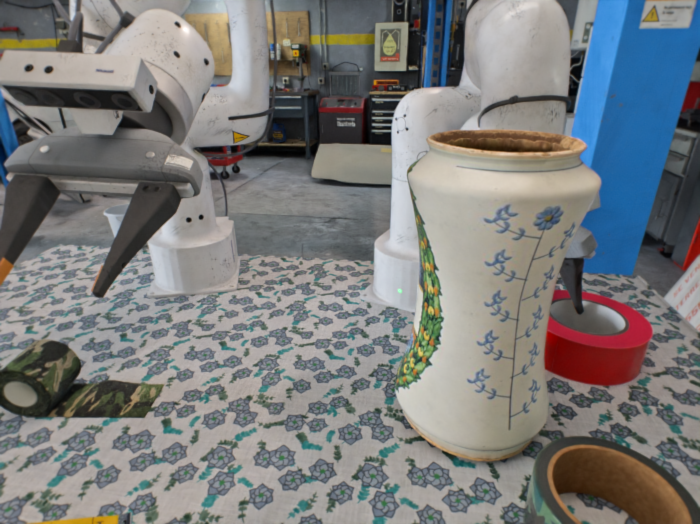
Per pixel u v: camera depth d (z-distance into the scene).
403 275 0.587
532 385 0.358
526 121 0.393
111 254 0.272
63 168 0.305
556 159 0.280
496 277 0.309
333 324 0.575
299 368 0.491
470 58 0.431
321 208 4.099
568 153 0.280
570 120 3.718
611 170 1.039
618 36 0.930
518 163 0.279
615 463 0.325
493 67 0.388
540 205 0.274
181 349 0.526
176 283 0.643
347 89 6.447
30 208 0.292
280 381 0.471
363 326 0.570
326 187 4.822
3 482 0.358
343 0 5.989
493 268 0.306
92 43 0.391
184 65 0.354
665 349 0.521
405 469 0.367
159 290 0.654
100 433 0.405
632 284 0.677
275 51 0.591
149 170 0.298
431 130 0.524
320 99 6.572
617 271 1.146
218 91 0.596
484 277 0.311
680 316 0.590
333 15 6.084
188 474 0.364
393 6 5.712
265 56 0.580
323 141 6.344
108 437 0.401
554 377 0.475
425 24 3.815
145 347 0.530
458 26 5.862
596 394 0.450
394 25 5.765
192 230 0.636
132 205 0.289
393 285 0.602
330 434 0.402
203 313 0.603
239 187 4.839
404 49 5.859
